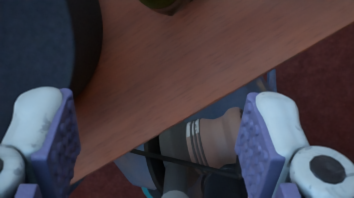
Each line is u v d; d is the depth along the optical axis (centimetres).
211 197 110.8
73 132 9.6
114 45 25.3
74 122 9.7
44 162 7.6
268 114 9.0
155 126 27.2
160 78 25.8
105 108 27.1
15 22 20.1
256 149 8.8
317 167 7.7
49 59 20.7
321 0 22.7
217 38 24.3
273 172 8.3
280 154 8.1
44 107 8.5
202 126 52.9
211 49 24.6
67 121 8.9
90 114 27.5
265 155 8.2
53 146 8.0
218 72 25.2
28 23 20.0
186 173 49.3
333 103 136.3
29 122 8.2
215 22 23.9
